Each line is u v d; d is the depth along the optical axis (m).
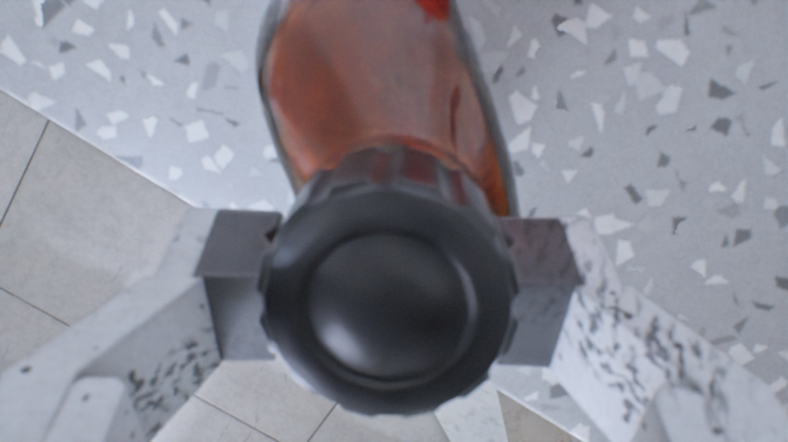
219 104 0.277
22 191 1.258
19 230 1.287
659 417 0.063
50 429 0.059
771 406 0.064
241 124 0.279
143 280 0.077
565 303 0.082
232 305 0.082
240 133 0.281
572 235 0.088
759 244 0.288
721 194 0.281
